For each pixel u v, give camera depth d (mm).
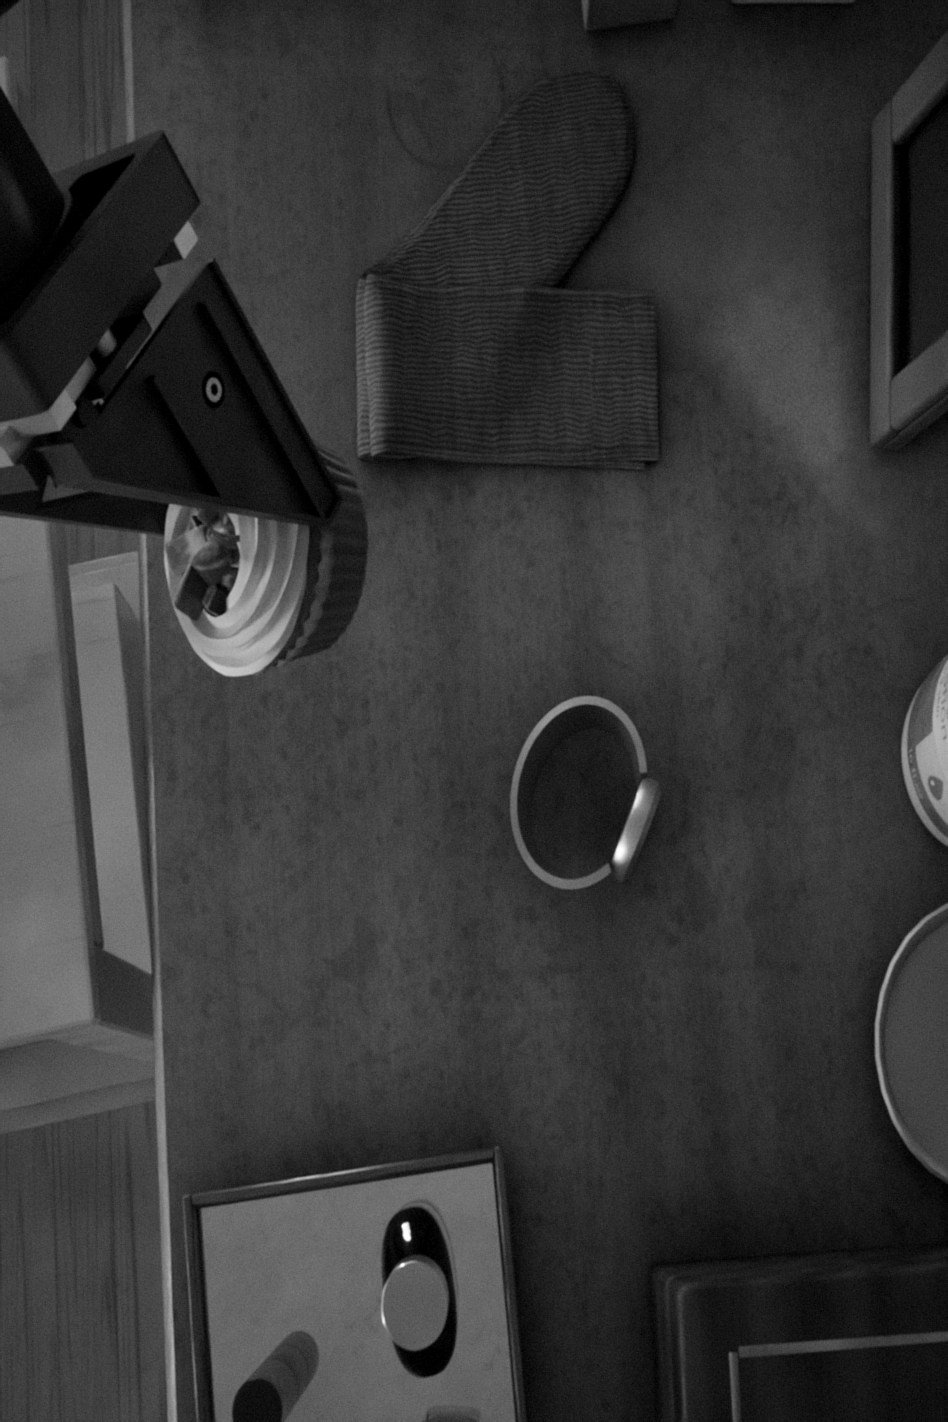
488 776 707
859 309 741
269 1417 586
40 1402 1450
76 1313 1462
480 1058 688
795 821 704
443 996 692
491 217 741
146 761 712
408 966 694
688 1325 575
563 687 713
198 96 757
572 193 742
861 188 750
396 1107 685
